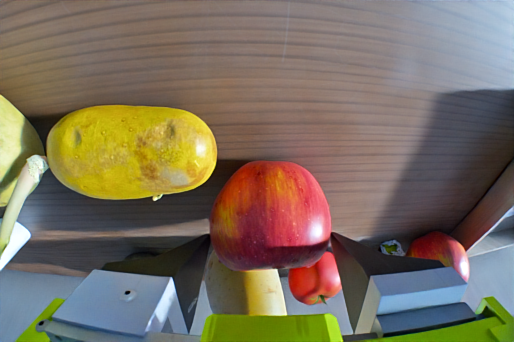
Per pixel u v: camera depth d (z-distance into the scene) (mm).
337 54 119
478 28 105
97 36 102
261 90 132
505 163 190
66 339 59
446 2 97
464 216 252
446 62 121
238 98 134
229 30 108
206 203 195
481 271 304
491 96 138
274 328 53
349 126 152
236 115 142
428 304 74
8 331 220
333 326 54
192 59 116
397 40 113
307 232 120
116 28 101
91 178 103
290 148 162
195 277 116
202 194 187
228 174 174
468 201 229
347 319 269
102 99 126
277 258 118
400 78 129
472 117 150
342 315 273
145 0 94
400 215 232
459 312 70
